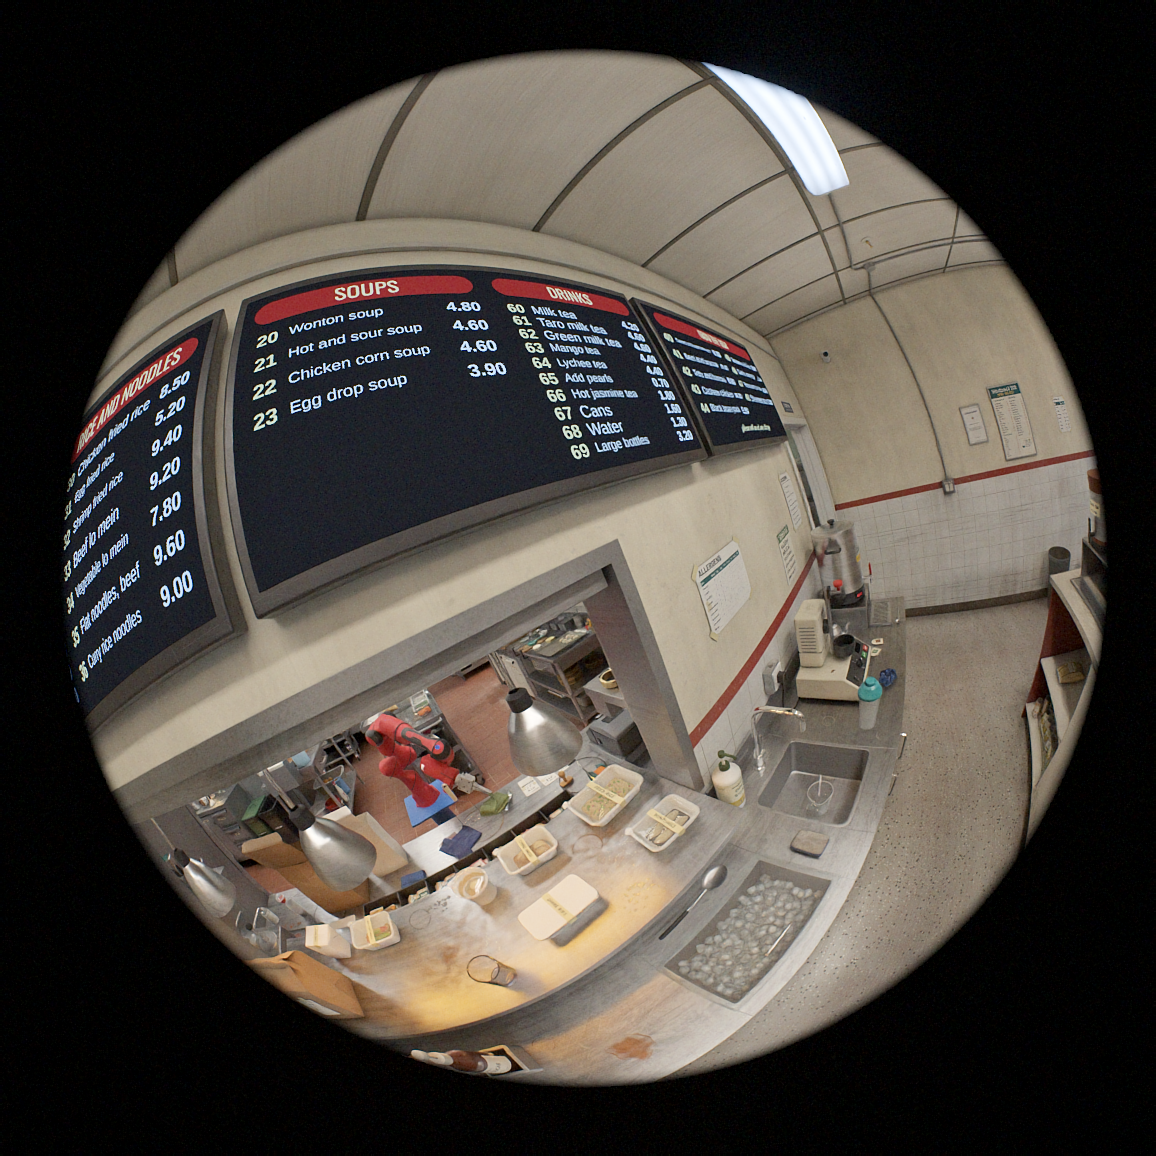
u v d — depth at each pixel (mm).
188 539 181
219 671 226
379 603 398
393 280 360
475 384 453
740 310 1553
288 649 307
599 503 655
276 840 389
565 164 375
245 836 1003
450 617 458
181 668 167
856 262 791
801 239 728
